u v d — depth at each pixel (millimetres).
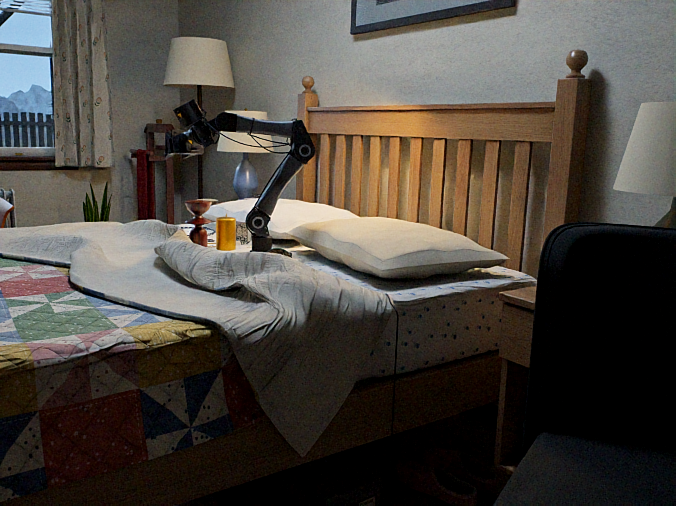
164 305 1392
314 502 1602
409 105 2326
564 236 1180
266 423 1358
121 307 1402
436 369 1662
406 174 2493
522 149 1949
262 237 1964
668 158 1350
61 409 1106
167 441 1218
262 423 1351
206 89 3974
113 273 1670
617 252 1163
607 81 1769
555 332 1153
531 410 1173
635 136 1434
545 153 1955
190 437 1242
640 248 1151
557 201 1830
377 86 2595
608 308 1165
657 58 1649
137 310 1383
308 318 1402
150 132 4132
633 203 1735
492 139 2034
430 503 1749
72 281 1552
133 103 4176
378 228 1901
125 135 4182
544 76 1936
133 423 1186
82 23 3821
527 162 1938
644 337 1145
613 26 1741
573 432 1157
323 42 2885
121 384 1171
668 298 1127
